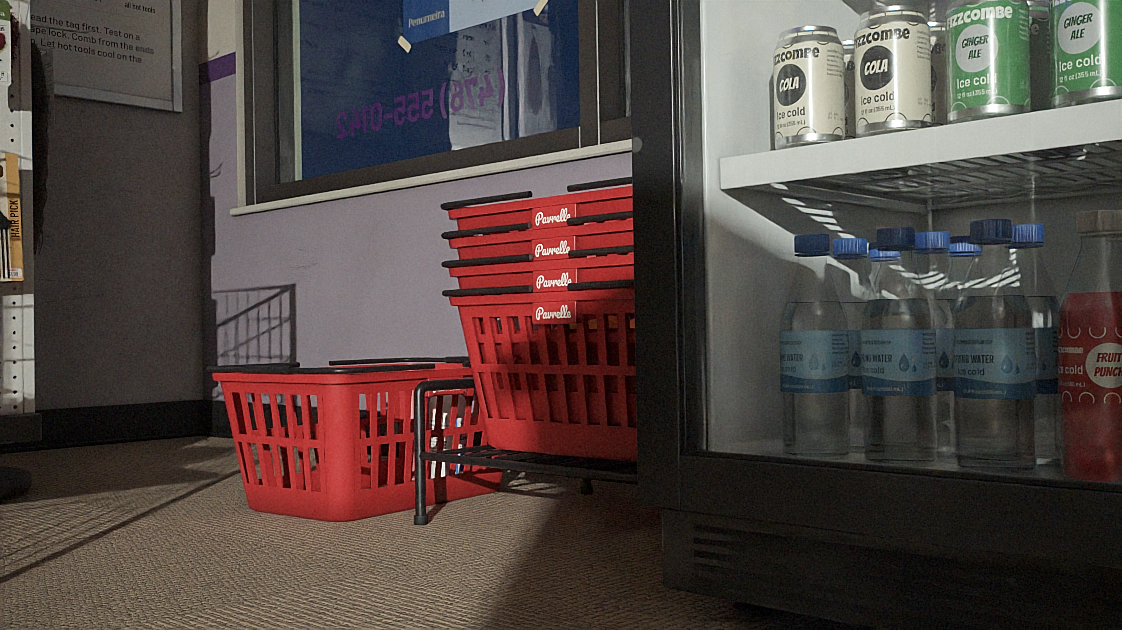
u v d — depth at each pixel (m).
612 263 1.338
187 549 1.406
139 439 2.857
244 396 1.662
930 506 0.809
